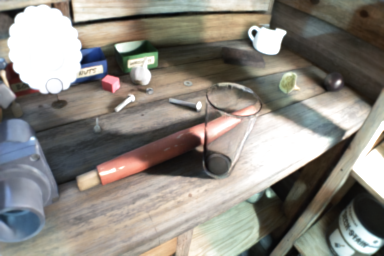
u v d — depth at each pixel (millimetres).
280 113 603
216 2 842
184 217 358
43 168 299
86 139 459
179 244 487
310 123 586
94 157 427
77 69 507
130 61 656
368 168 538
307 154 496
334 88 705
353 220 655
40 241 297
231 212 1118
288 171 481
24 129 345
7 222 278
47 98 545
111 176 365
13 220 286
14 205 241
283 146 507
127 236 324
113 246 310
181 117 545
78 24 728
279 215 1126
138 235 328
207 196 392
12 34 395
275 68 816
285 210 1128
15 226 282
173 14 891
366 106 700
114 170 367
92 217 338
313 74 826
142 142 471
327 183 608
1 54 559
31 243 292
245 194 418
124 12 694
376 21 656
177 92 622
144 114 539
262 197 1200
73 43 470
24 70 445
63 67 487
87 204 353
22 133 335
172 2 756
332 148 824
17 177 271
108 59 730
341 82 693
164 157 415
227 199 392
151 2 720
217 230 1040
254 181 426
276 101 647
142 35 764
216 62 791
